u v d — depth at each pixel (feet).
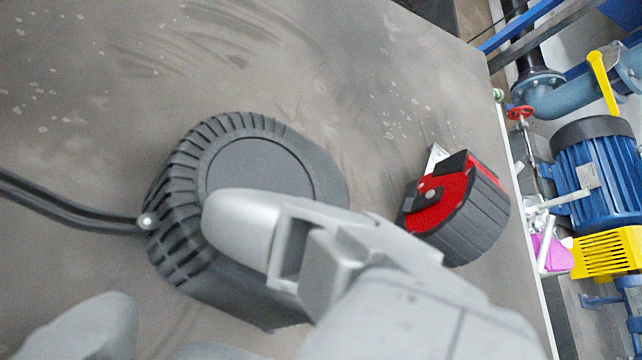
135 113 0.678
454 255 0.776
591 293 4.842
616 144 4.656
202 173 0.515
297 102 0.880
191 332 0.599
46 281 0.531
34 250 0.537
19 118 0.585
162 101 0.712
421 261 0.309
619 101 4.982
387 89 1.067
